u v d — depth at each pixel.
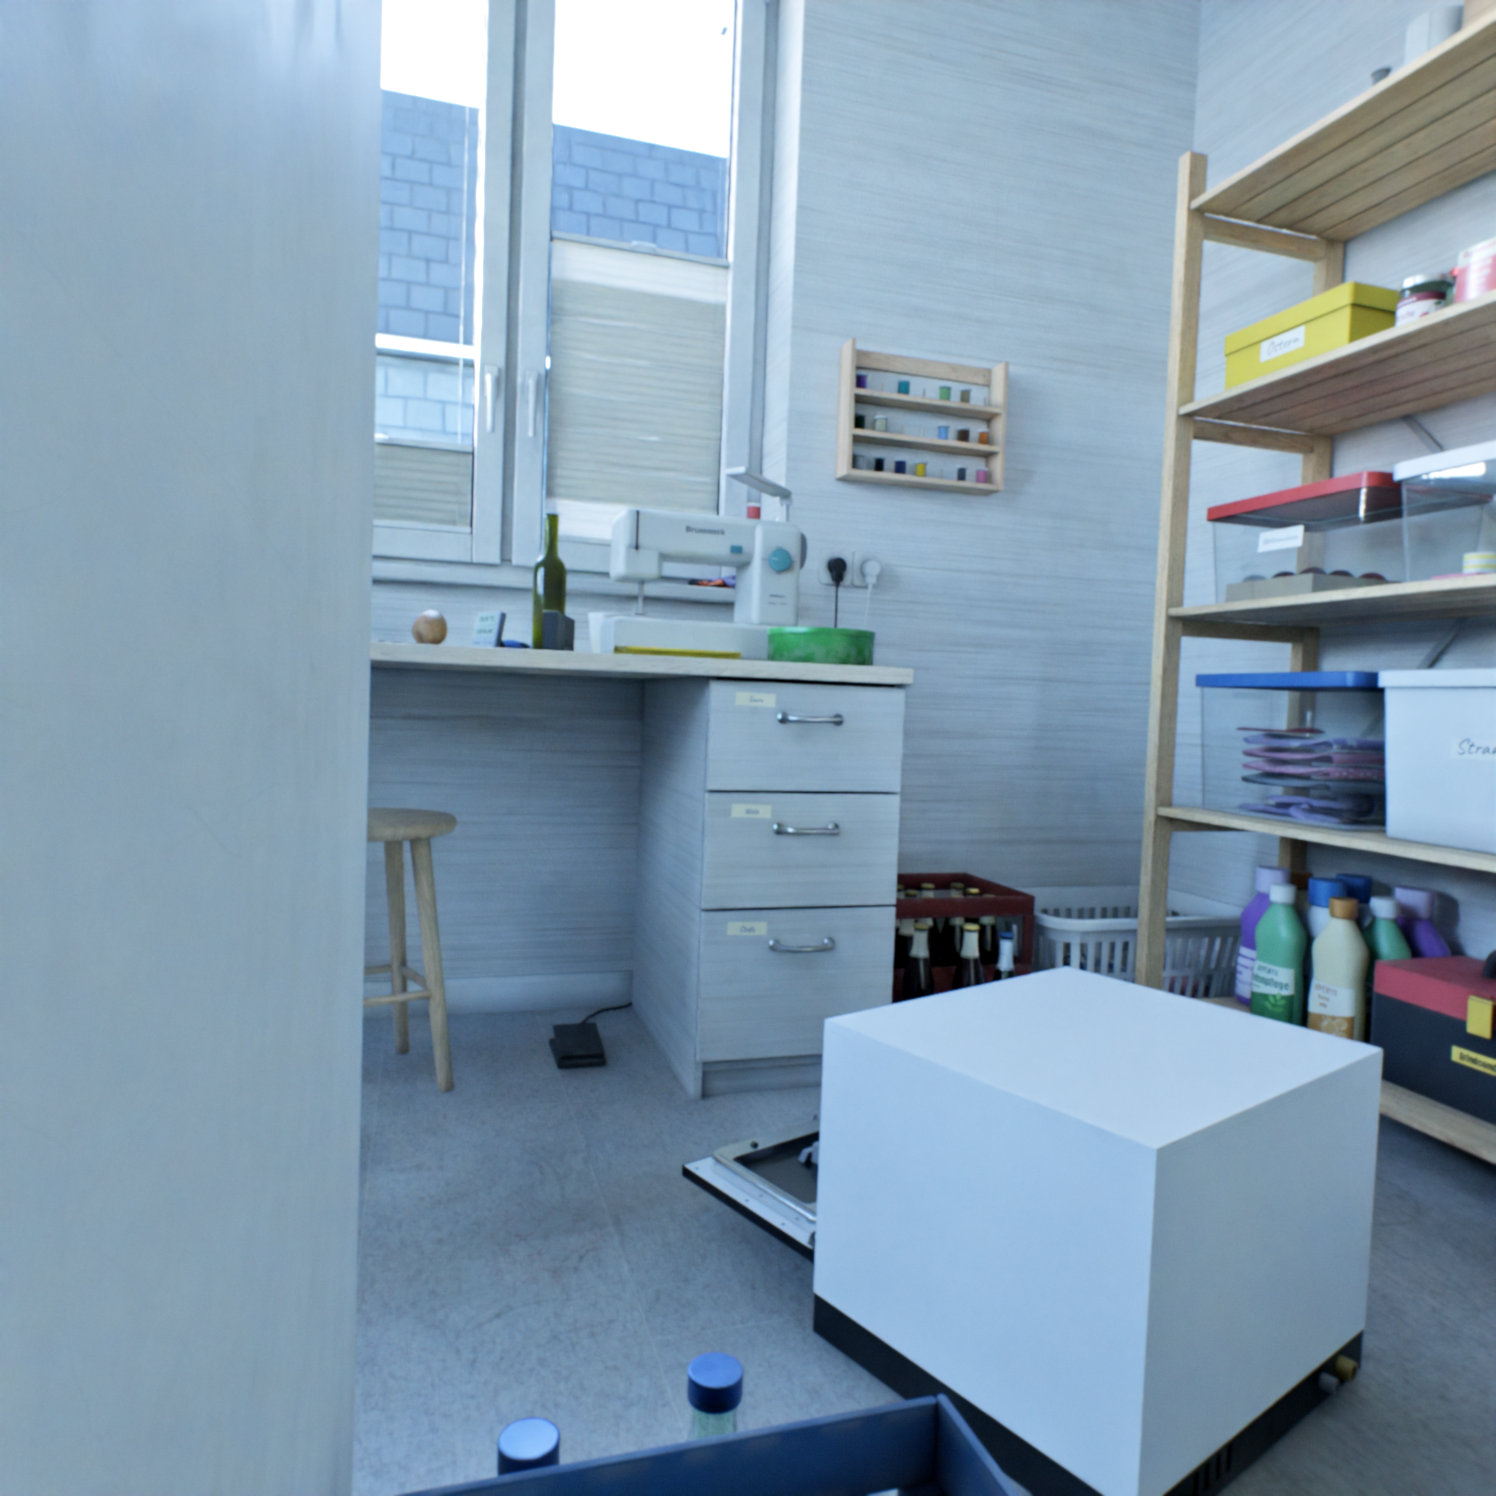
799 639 1.777
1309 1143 0.981
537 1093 1.775
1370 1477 0.943
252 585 0.177
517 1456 0.532
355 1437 0.946
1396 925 1.843
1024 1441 0.906
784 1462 0.491
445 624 1.609
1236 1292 0.906
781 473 2.384
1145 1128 0.847
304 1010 0.275
